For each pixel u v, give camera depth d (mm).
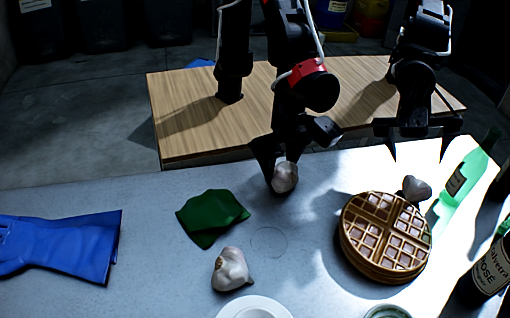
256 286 452
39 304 385
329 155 682
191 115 729
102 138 1977
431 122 491
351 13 3989
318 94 439
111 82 2510
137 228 509
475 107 2778
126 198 553
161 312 409
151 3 2687
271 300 352
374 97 866
